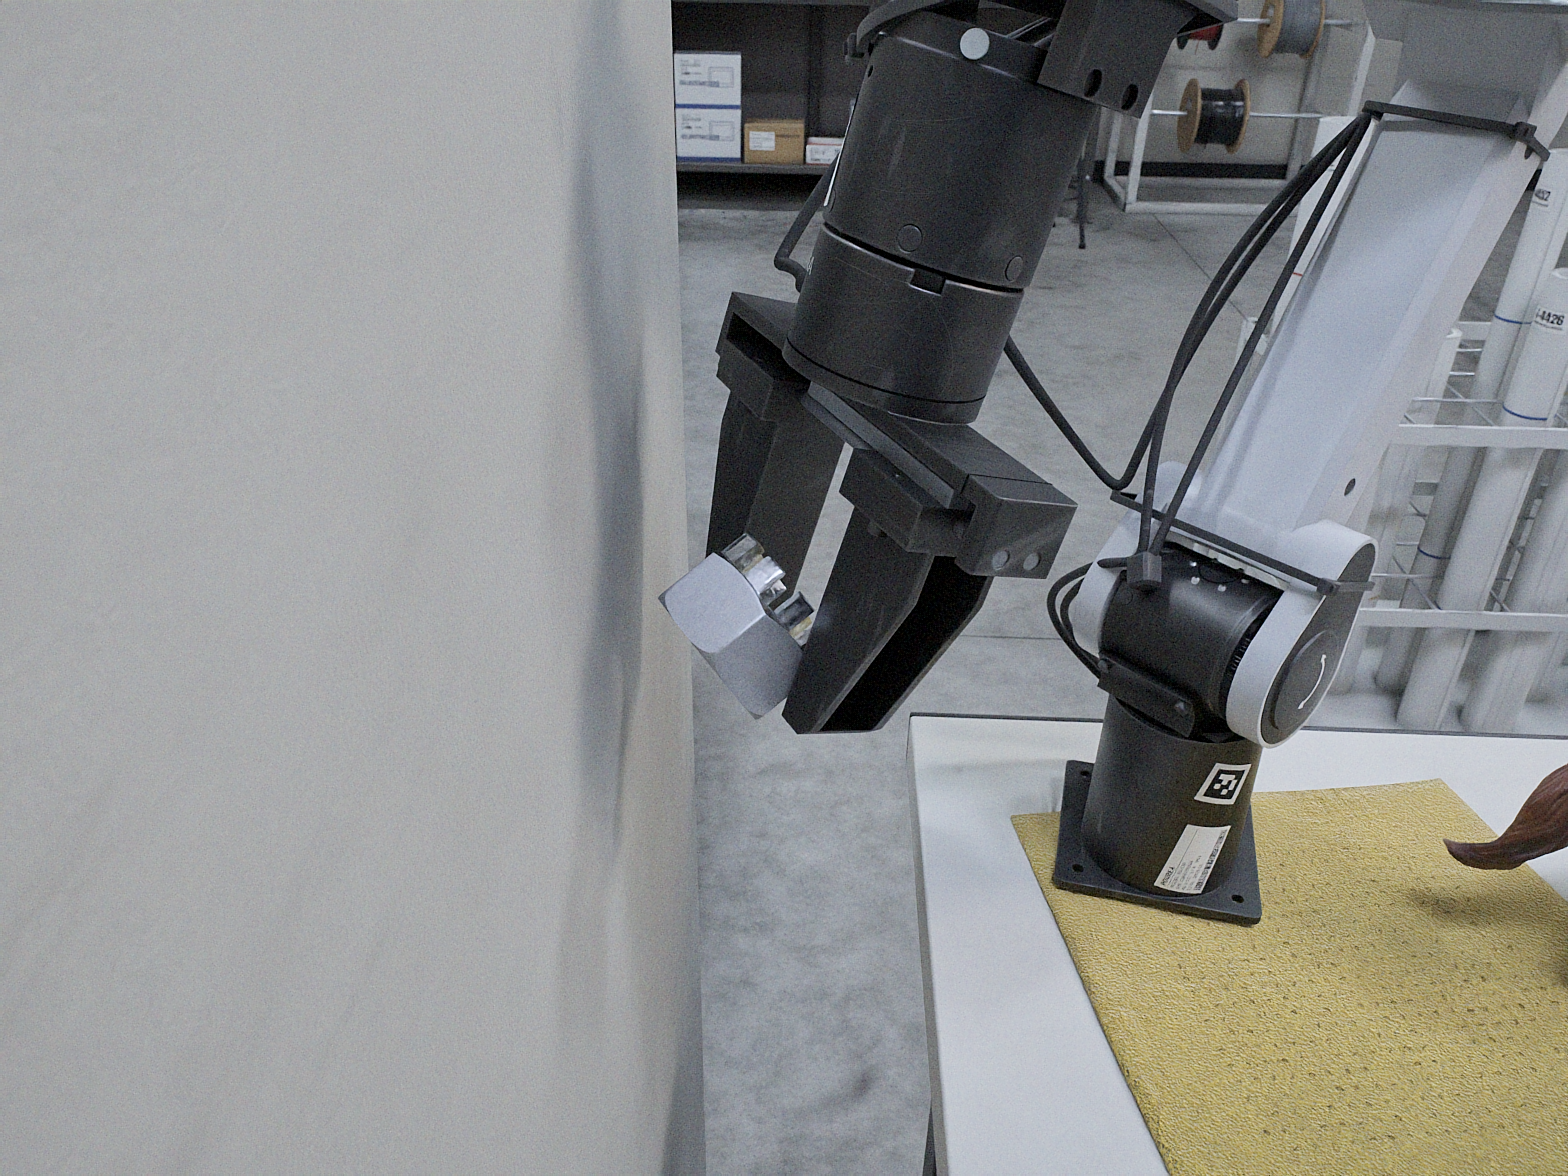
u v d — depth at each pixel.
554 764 0.288
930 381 0.308
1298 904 0.550
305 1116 0.150
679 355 0.510
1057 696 2.222
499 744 0.237
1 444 0.091
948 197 0.288
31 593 0.095
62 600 0.098
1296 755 0.645
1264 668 0.461
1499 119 0.448
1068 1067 0.475
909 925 1.736
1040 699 2.213
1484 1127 0.453
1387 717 2.114
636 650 0.414
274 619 0.137
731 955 1.683
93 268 0.101
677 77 5.009
